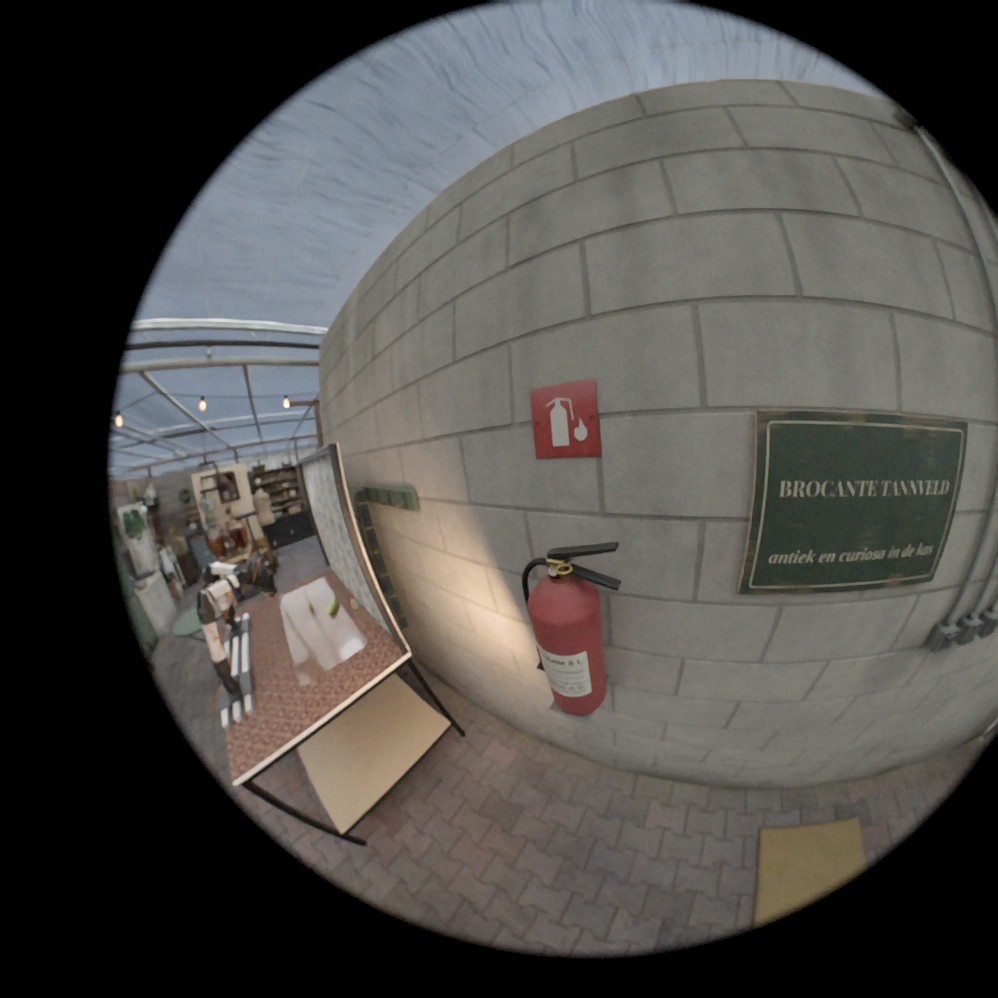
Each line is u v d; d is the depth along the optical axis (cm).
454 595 80.4
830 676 34.4
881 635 28.1
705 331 34.6
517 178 37.4
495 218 42.4
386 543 99.1
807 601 35.7
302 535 364.5
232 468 165.7
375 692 93.0
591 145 29.2
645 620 50.6
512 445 53.7
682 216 29.8
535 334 46.1
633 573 49.1
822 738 35.9
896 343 20.5
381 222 55.9
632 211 32.4
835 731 33.9
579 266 39.2
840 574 31.2
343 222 44.8
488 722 106.1
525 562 60.1
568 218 36.9
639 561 48.0
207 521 109.9
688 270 32.6
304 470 115.4
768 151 17.6
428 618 99.7
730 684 45.6
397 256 59.2
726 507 39.4
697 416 38.3
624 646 54.8
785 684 39.7
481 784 65.7
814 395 29.8
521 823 48.1
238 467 176.3
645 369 39.8
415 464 71.5
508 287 45.7
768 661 40.8
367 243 63.6
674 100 18.0
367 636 81.5
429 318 56.9
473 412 56.3
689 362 36.8
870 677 29.3
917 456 21.6
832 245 20.7
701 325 34.5
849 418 26.9
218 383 79.0
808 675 36.9
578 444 47.2
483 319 49.9
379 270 65.2
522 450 52.9
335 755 43.4
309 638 66.9
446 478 65.7
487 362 51.7
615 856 33.1
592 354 42.6
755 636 41.3
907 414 22.3
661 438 41.4
